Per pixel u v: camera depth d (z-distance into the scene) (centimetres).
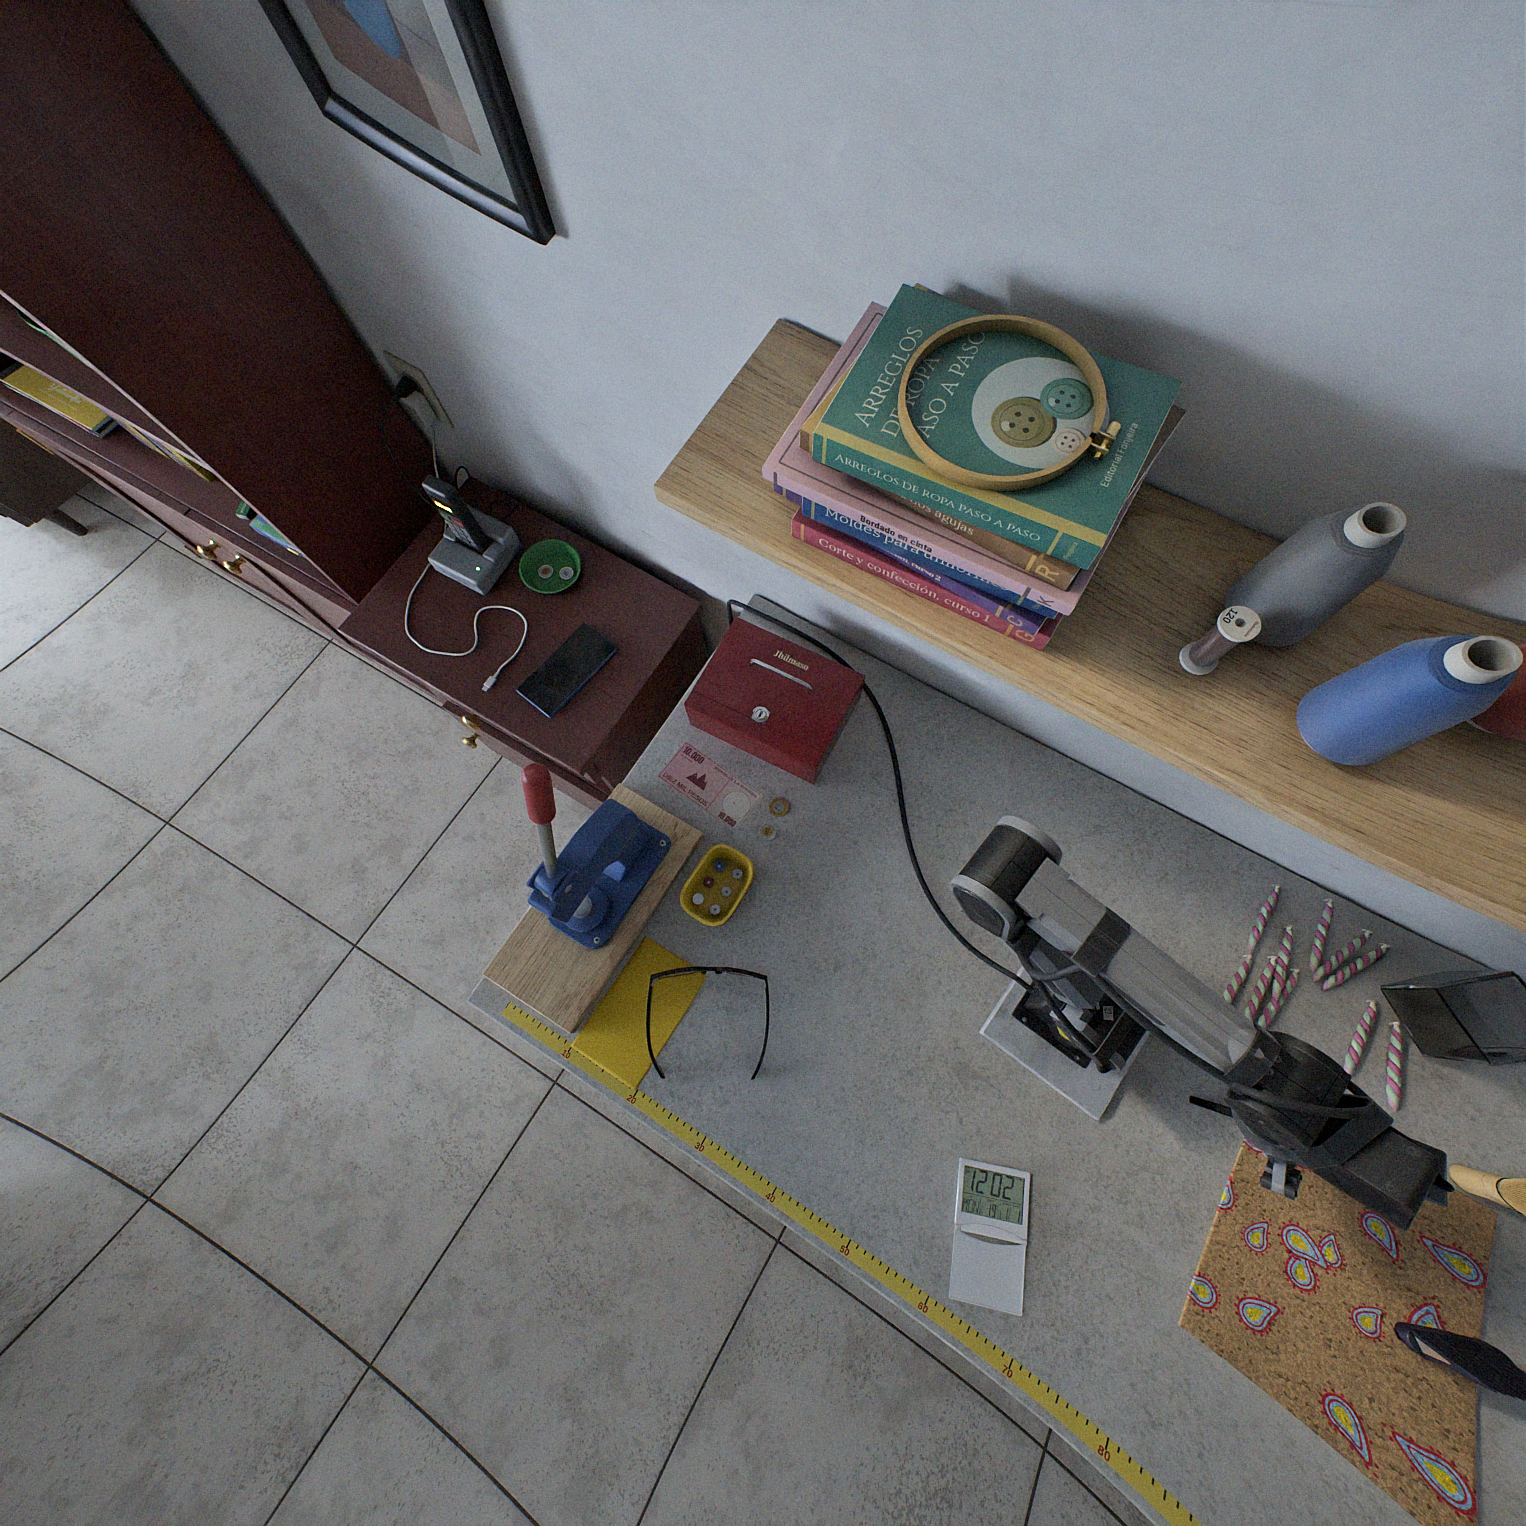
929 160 52.0
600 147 65.6
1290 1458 87.0
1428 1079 96.2
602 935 100.1
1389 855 54.1
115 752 199.2
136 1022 180.1
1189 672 58.3
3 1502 159.8
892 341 52.9
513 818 191.4
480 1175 168.5
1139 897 102.9
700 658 144.1
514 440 119.6
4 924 187.5
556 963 100.4
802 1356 157.7
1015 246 53.4
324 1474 156.3
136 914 187.2
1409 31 40.4
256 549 147.1
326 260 105.8
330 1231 166.6
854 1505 151.7
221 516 148.1
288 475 117.8
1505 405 48.6
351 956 182.8
